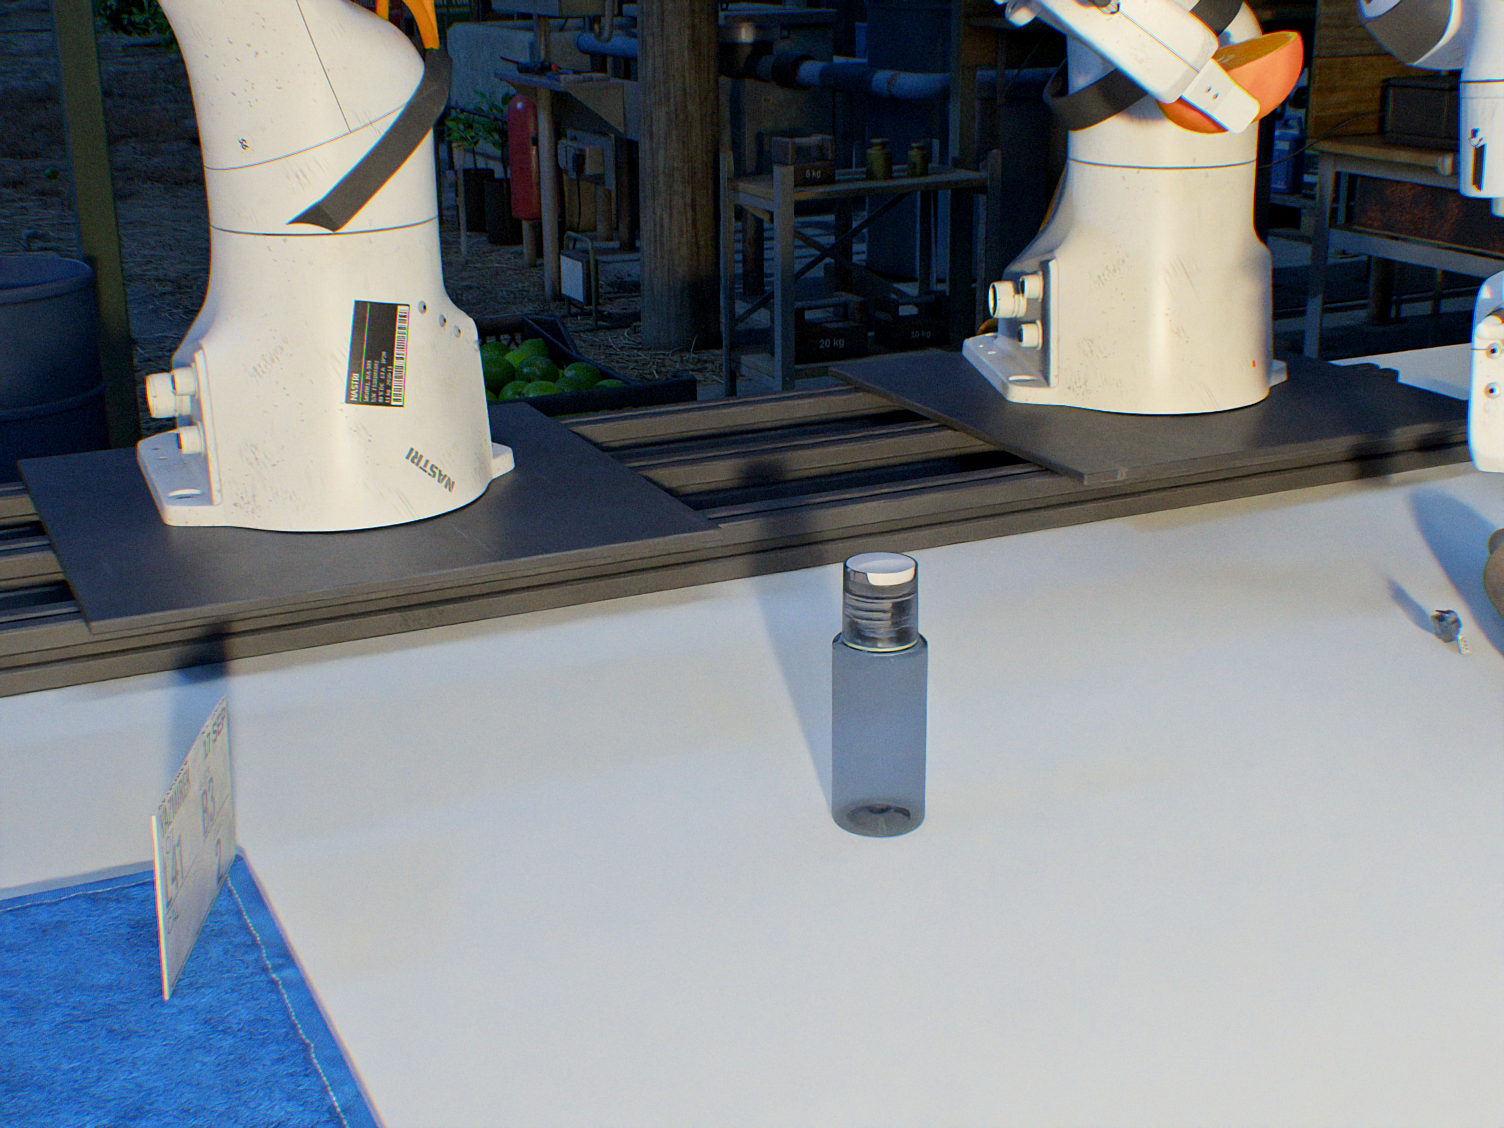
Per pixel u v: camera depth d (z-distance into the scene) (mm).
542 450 1091
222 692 853
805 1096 558
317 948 641
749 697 842
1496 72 784
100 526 964
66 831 725
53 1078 563
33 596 949
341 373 940
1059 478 1056
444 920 658
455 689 854
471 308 6104
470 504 993
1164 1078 565
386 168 924
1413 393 1197
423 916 661
